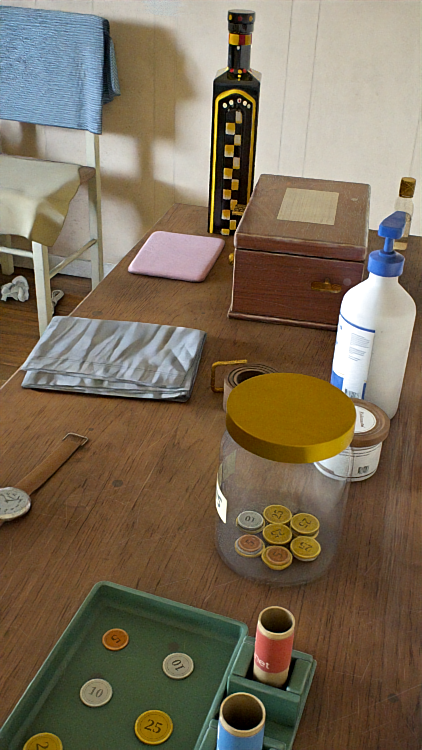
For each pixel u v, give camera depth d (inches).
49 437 31.20
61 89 100.05
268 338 38.53
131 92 102.74
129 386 34.02
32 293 112.98
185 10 96.03
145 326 37.86
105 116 105.25
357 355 31.18
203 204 107.77
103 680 21.75
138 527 27.17
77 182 98.03
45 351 35.99
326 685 22.19
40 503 27.98
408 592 25.20
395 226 29.37
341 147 99.22
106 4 98.11
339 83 95.55
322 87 96.29
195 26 96.65
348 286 38.19
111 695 21.38
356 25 91.94
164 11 96.73
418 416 33.47
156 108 102.92
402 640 23.61
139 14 97.67
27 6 100.77
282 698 20.30
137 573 25.40
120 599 23.95
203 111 101.52
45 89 100.66
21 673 22.11
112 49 95.42
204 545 26.58
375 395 31.89
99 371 34.76
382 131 96.99
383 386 31.72
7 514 26.86
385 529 27.59
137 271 43.78
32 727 20.57
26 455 30.20
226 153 46.08
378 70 93.70
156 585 25.01
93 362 35.37
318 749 20.56
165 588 24.92
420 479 29.97
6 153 111.71
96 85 97.62
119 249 114.56
